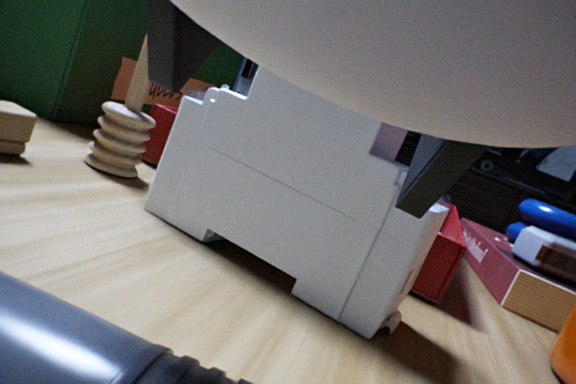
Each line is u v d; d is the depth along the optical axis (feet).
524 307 0.854
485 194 8.230
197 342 0.352
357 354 0.440
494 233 1.324
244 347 0.371
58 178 0.567
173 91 0.248
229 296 0.444
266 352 0.377
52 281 0.356
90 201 0.536
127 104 0.661
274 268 0.564
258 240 0.519
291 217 0.505
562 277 0.902
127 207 0.563
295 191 0.503
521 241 0.942
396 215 0.468
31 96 0.816
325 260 0.491
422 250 0.493
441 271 0.682
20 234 0.406
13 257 0.368
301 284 0.501
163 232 0.532
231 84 1.491
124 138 0.654
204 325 0.378
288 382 0.351
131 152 0.664
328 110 0.488
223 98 0.533
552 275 0.903
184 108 0.557
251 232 0.522
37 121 0.779
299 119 0.500
